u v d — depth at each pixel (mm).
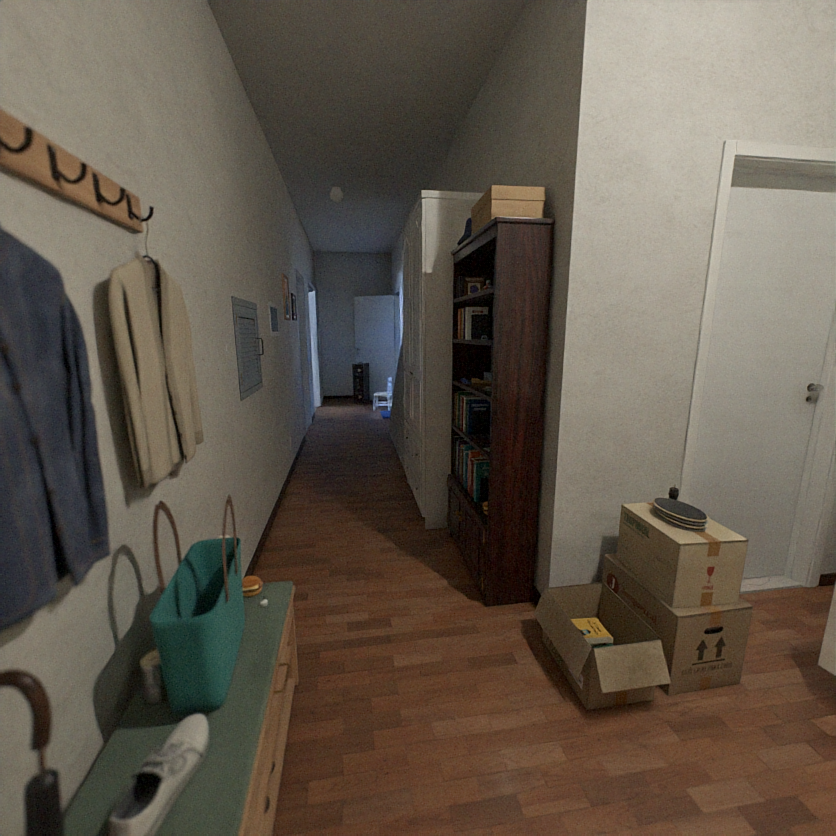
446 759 1412
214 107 2125
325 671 1780
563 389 1890
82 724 952
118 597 1113
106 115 1140
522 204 1871
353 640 1959
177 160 1622
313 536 2960
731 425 2202
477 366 2732
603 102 1673
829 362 2184
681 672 1641
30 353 746
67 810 850
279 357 3832
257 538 2715
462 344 2688
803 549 2354
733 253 2012
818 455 2261
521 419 2016
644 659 1549
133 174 1276
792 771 1369
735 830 1208
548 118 1921
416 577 2460
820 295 2132
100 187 1064
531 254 1868
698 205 1820
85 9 1062
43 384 792
